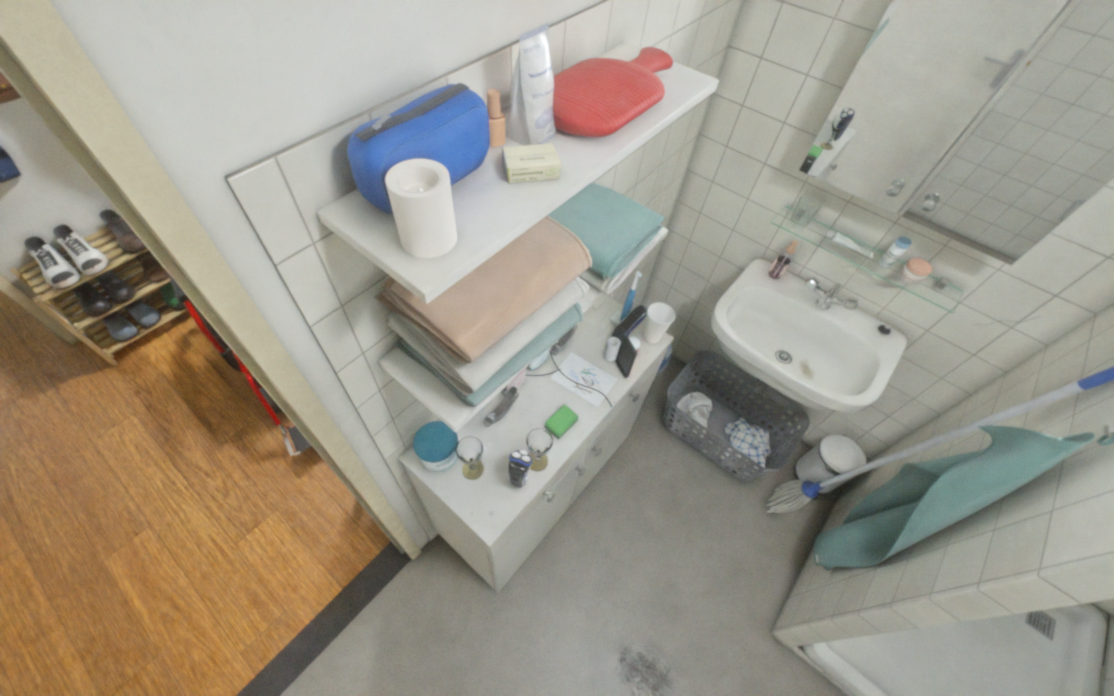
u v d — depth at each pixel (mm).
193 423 2330
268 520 2086
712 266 2118
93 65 453
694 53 1384
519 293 847
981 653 1830
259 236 671
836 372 1786
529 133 804
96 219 2340
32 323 2628
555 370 1567
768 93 1550
